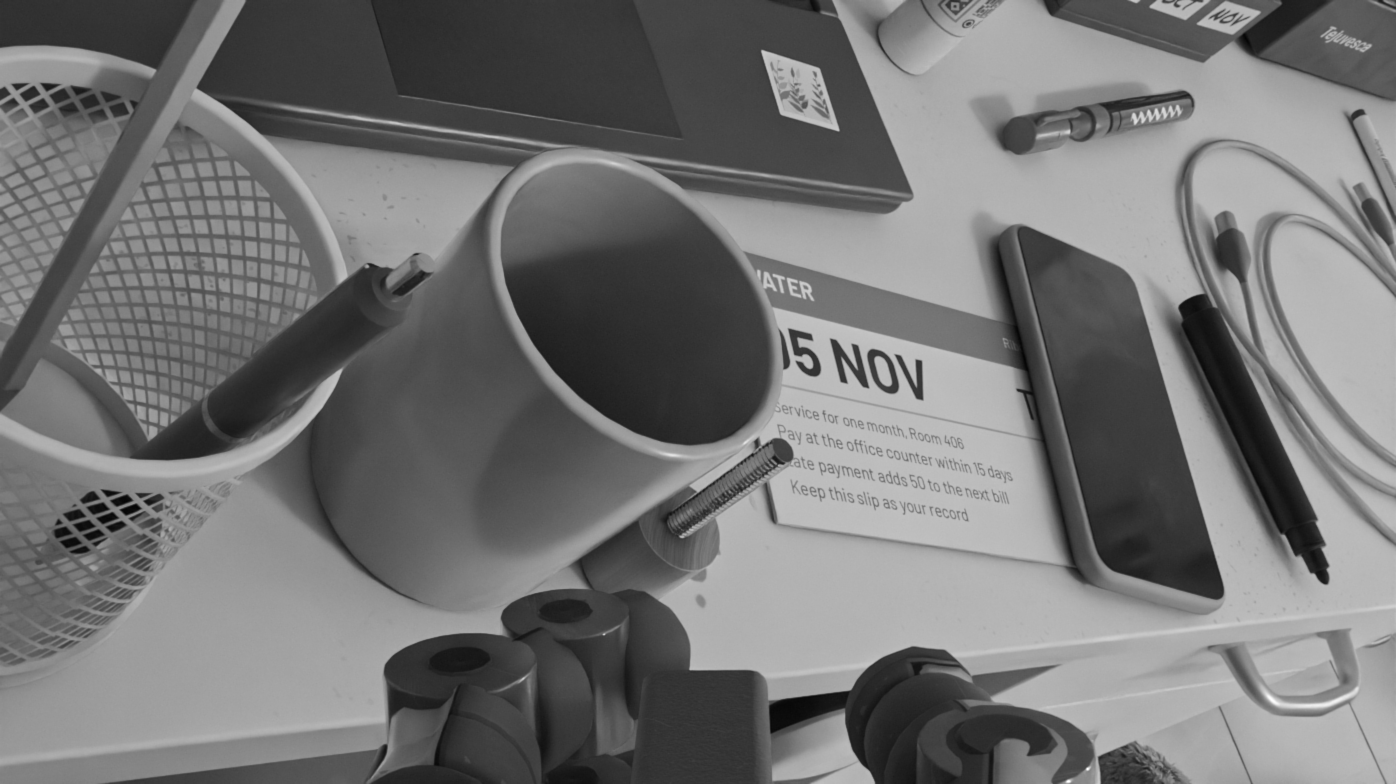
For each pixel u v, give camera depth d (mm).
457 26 460
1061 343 587
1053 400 567
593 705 248
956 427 540
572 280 385
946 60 665
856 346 528
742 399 356
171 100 272
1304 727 1996
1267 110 854
